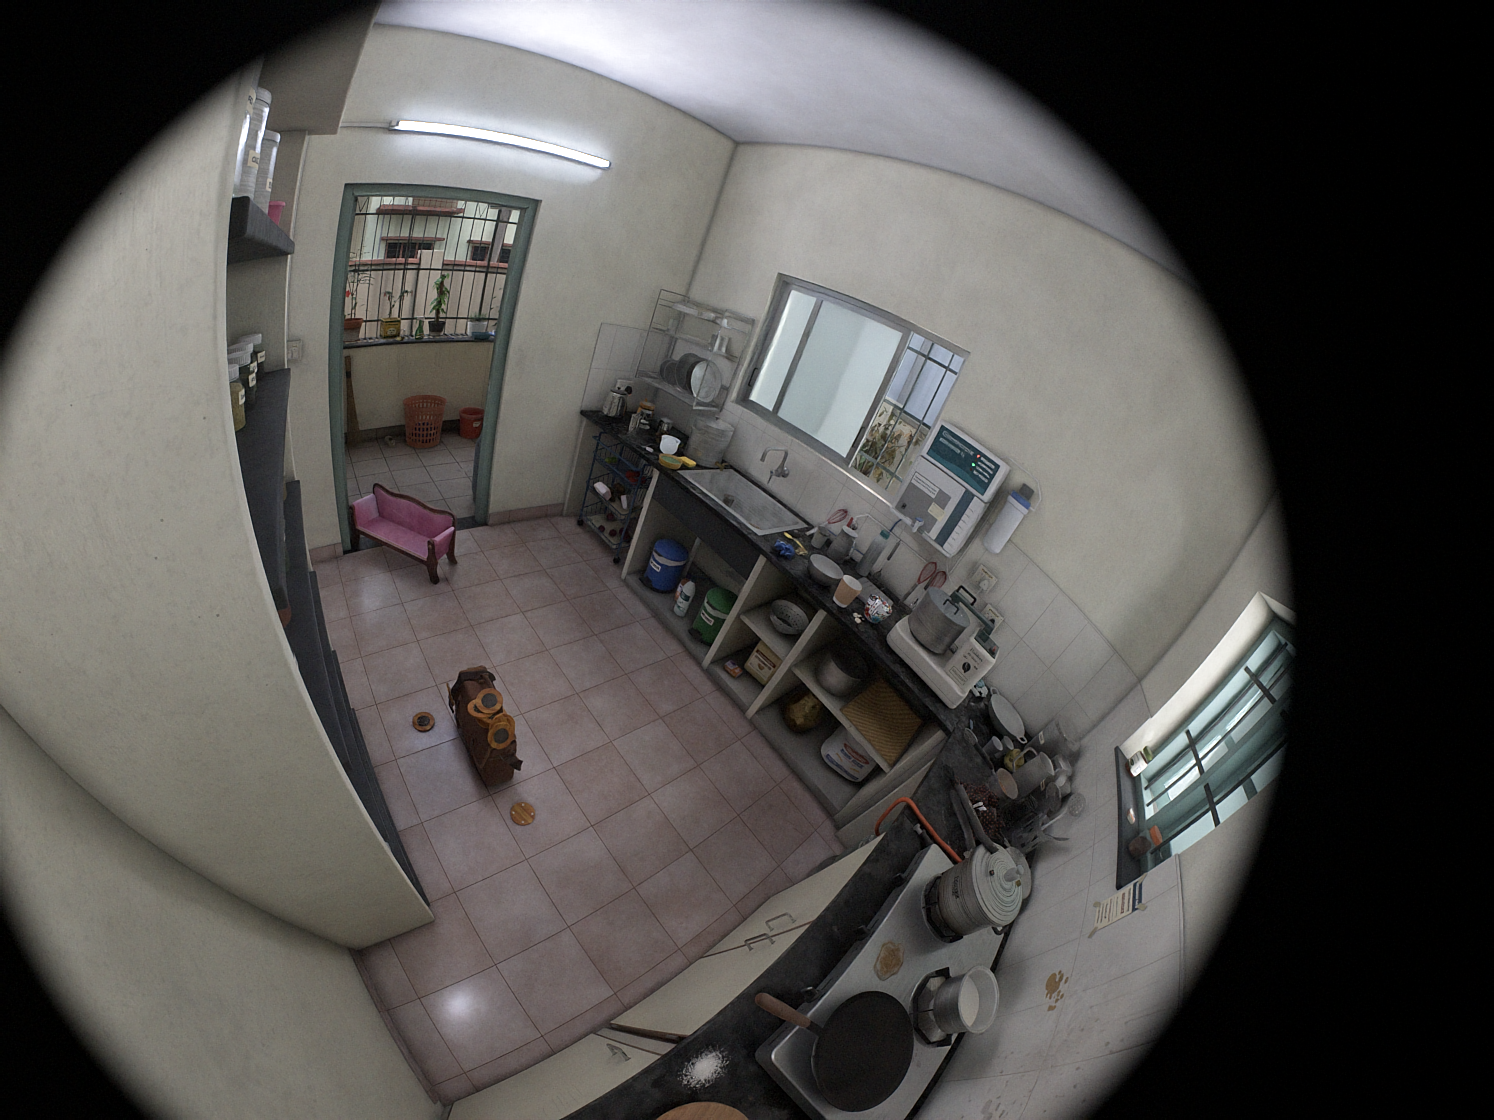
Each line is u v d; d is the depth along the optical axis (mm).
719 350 2345
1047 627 1394
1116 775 825
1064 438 1120
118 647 207
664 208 1911
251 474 435
